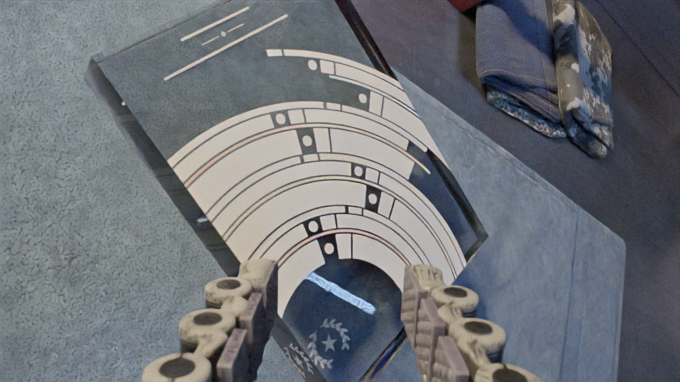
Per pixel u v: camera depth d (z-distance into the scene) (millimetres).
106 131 219
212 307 150
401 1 346
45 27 211
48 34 211
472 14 391
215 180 210
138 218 221
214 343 121
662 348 484
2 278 188
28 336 190
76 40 217
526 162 400
